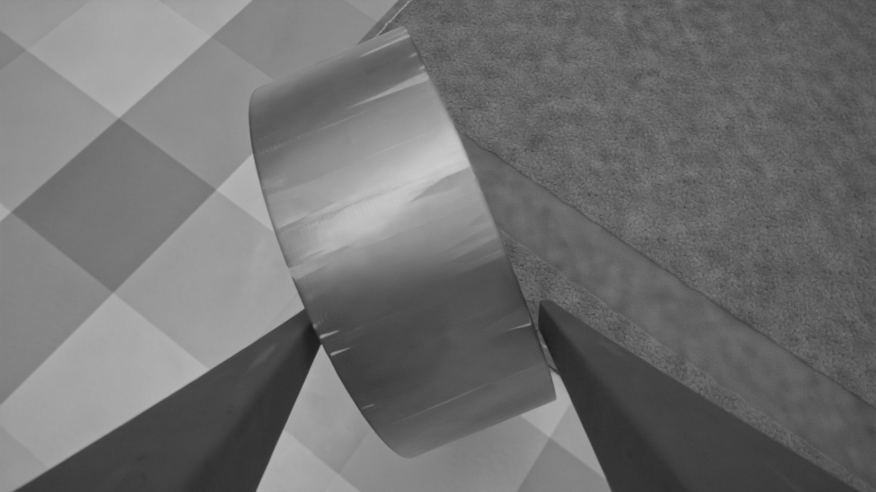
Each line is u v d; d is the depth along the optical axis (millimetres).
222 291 251
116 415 230
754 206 279
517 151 281
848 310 263
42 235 254
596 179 278
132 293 248
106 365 237
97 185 264
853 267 271
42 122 273
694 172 283
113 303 246
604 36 309
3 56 284
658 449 76
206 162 272
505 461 234
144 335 242
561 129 287
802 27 320
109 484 67
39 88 279
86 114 276
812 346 256
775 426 243
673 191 279
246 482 89
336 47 300
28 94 278
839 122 299
